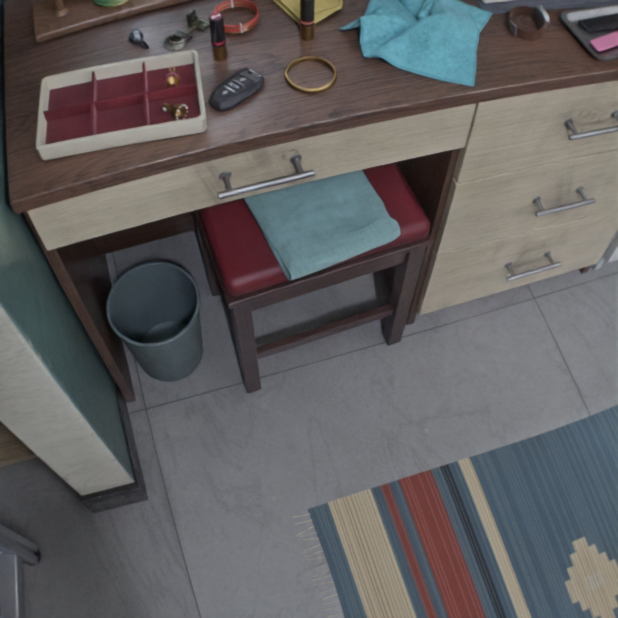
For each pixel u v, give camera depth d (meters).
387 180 1.213
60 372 0.918
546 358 1.540
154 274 1.422
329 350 1.547
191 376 1.516
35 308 0.865
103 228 0.945
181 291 1.457
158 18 0.980
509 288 1.532
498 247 1.349
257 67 0.925
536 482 1.402
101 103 0.870
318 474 1.417
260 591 1.303
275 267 1.130
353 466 1.425
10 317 0.733
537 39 0.957
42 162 0.849
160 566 1.322
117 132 0.836
